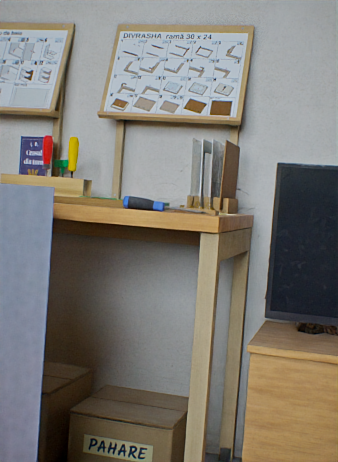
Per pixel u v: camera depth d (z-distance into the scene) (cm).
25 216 107.7
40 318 109.1
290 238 197.1
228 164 203.3
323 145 220.7
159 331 235.9
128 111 221.5
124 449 194.7
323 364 182.2
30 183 218.3
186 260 232.9
